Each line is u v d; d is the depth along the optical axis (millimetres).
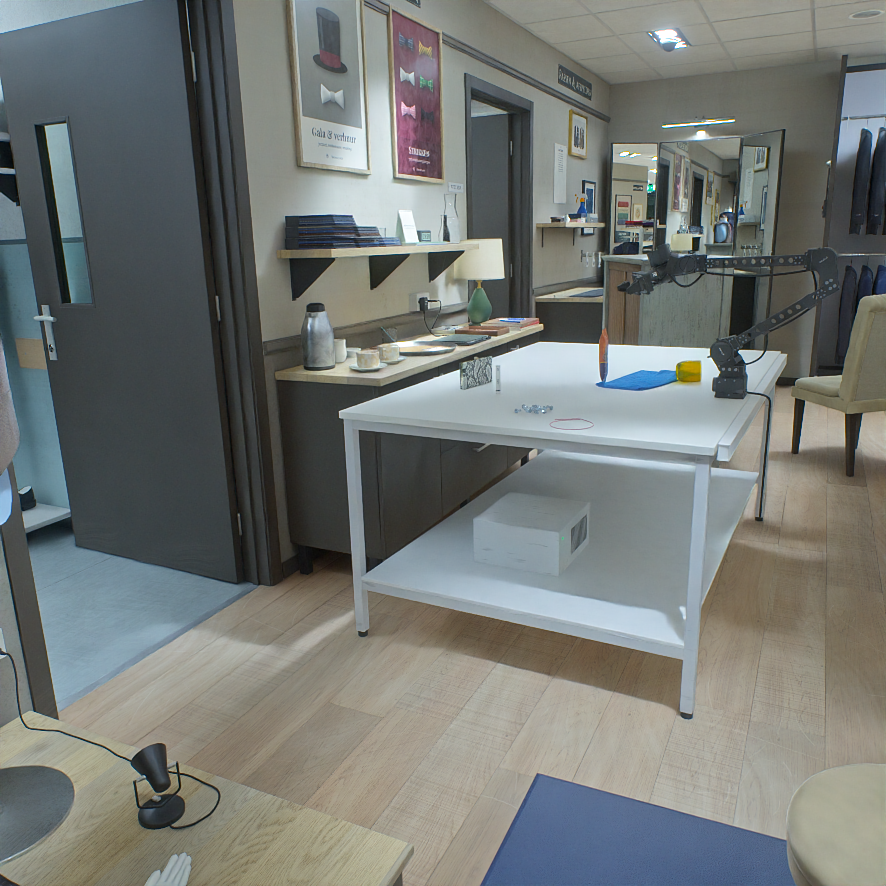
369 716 2229
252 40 2705
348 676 2438
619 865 1672
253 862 1584
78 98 2857
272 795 1775
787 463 4550
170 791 1796
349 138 3284
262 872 1558
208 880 1542
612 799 1868
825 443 4956
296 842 1634
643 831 1765
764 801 1857
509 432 2205
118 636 2725
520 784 1936
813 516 3697
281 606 2919
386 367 2996
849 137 6161
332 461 2962
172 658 2571
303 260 2990
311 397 2929
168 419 3054
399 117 3640
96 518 3424
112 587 3120
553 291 5994
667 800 1869
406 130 3710
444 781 1954
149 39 2638
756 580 3035
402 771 1995
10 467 2018
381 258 3512
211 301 2821
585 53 5693
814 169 6362
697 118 6643
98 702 2332
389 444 2908
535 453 4897
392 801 1889
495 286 5520
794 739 2081
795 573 3088
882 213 6192
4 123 3311
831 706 2221
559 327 5609
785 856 1685
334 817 1702
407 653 2564
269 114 2822
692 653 2120
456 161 4249
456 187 4272
